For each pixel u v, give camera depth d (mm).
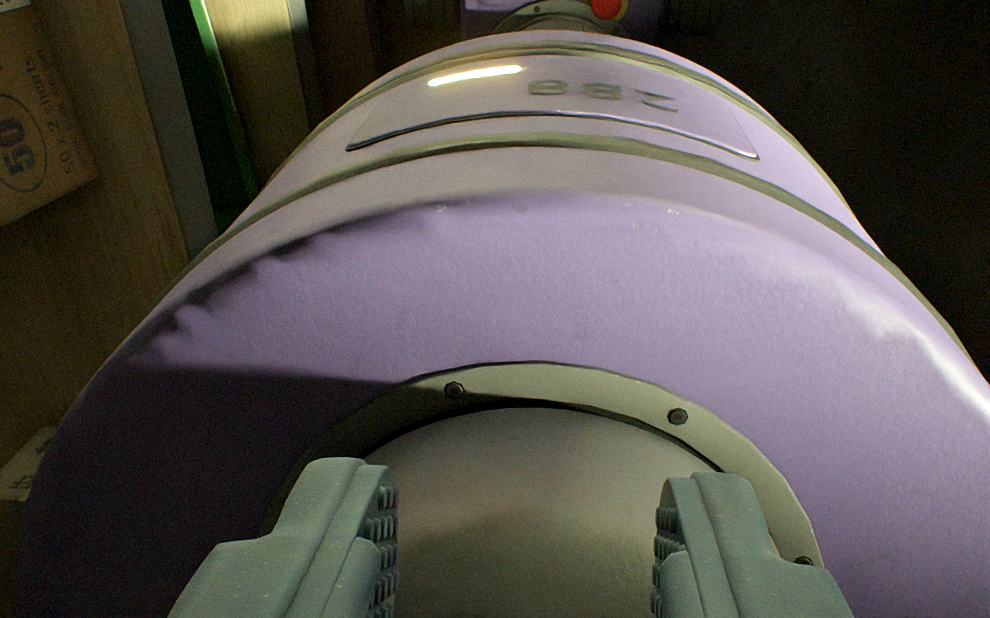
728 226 257
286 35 1033
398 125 341
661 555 124
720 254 259
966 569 299
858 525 294
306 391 283
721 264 260
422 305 269
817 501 291
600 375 274
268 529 303
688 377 275
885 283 281
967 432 278
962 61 1499
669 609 97
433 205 258
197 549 310
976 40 1486
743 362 272
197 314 274
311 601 94
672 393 277
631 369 275
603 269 262
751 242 257
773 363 272
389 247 262
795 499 290
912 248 1629
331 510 111
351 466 121
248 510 302
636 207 255
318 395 283
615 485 247
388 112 370
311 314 272
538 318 269
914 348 268
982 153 1557
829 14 1476
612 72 394
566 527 232
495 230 258
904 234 1619
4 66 616
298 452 292
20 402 794
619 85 373
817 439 282
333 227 262
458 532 233
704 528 109
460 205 257
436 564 231
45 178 642
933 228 1613
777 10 1477
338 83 1443
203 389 284
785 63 1509
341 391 282
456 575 231
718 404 278
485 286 266
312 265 266
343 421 285
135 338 279
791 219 285
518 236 259
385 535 121
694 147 321
